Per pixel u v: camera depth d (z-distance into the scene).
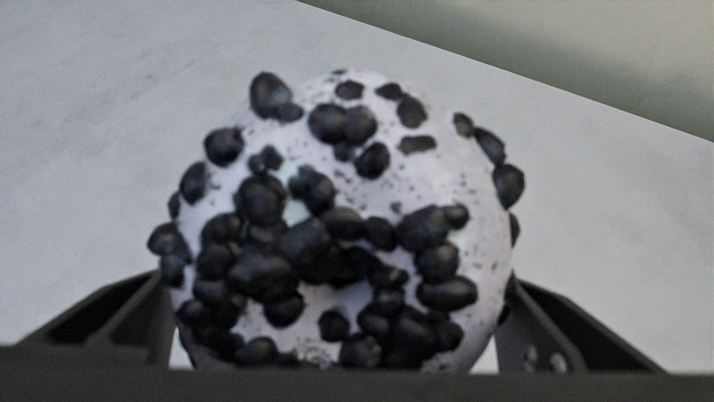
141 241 0.477
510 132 0.547
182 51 0.568
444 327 0.108
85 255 0.468
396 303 0.108
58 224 0.479
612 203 0.518
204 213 0.105
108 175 0.502
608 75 0.676
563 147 0.543
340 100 0.103
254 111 0.106
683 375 0.062
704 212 0.520
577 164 0.535
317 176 0.100
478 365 0.447
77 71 0.551
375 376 0.060
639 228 0.509
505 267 0.114
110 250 0.472
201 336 0.106
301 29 0.590
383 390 0.059
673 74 0.634
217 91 0.549
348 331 0.114
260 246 0.103
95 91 0.541
